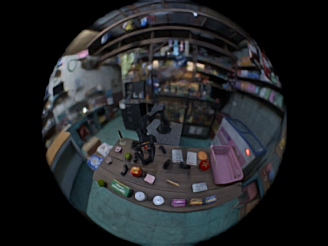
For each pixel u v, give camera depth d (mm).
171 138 854
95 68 1421
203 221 275
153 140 326
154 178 395
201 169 443
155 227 274
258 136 582
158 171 467
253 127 747
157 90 1398
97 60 1237
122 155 551
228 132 1046
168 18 416
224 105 1897
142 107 1801
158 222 362
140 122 372
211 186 331
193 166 498
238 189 214
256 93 525
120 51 1188
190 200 235
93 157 531
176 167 498
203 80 1233
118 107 3460
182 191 336
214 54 1562
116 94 3103
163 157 577
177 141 813
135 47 1183
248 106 892
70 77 568
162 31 980
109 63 1968
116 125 2302
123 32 726
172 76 1860
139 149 366
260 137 525
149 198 291
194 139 1886
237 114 1294
